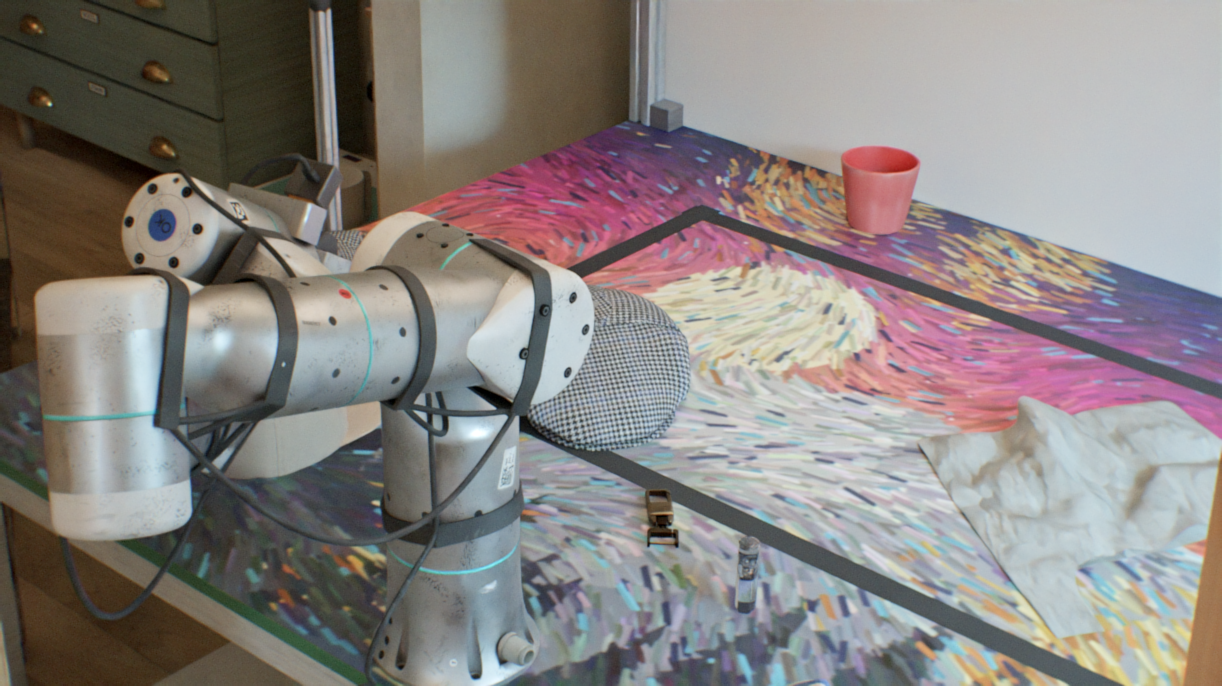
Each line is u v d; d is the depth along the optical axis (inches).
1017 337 101.29
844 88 117.17
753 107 122.13
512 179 118.44
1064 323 102.72
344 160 183.10
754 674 76.42
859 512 86.63
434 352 64.32
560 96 149.70
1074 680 76.30
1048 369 98.32
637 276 107.03
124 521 56.90
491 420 71.84
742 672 76.52
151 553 83.63
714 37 122.33
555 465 89.79
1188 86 102.84
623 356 92.80
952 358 99.22
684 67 124.69
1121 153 106.65
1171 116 104.03
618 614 79.77
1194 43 101.85
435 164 141.88
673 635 78.57
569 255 109.25
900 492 88.11
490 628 75.12
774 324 102.25
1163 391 96.48
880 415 94.11
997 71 110.00
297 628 78.69
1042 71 108.15
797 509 86.78
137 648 128.88
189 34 175.31
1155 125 104.80
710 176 119.18
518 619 76.36
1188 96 103.03
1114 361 99.12
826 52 117.17
